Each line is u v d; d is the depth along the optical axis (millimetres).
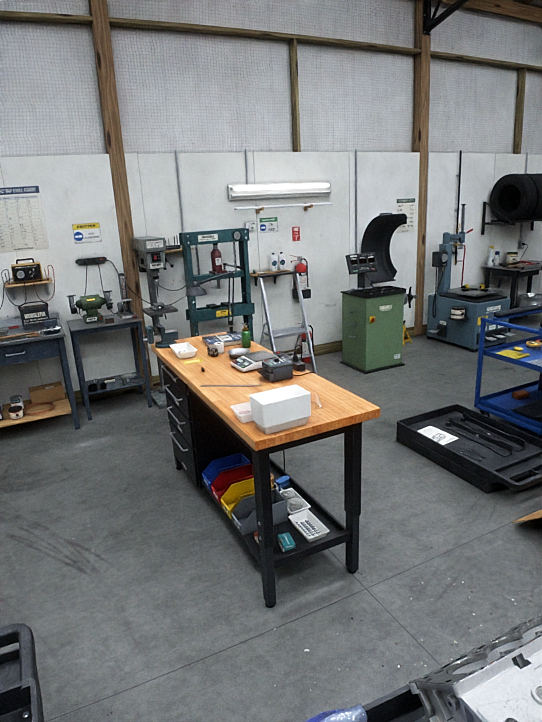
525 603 2287
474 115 6501
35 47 4214
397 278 6477
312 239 5780
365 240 6039
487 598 2336
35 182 4393
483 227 6875
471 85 6359
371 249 6132
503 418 3830
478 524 2880
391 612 2297
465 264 6948
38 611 2400
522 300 7270
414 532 2850
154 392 5157
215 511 3160
